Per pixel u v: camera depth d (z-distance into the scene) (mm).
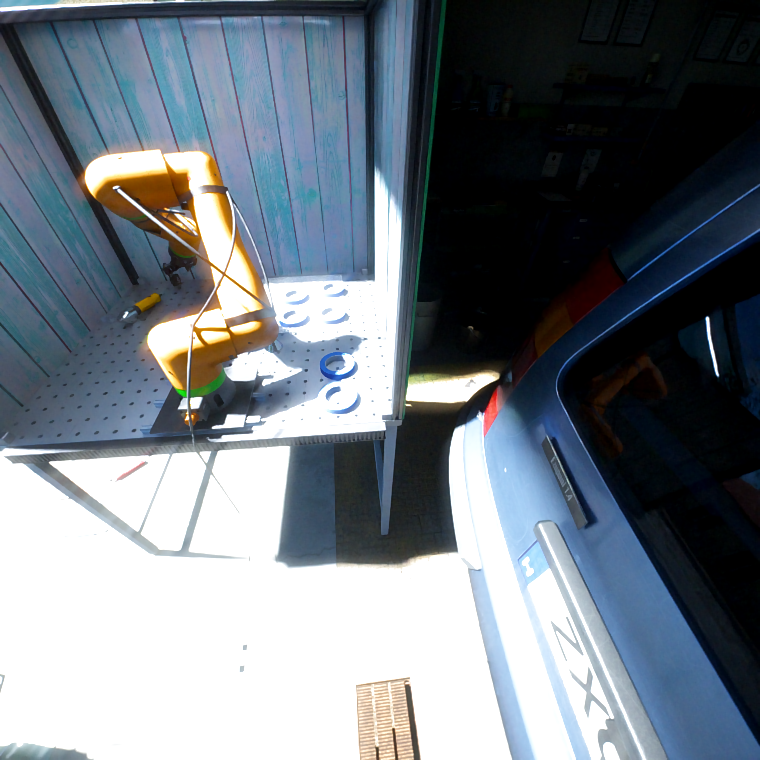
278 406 953
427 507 1668
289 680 1177
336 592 1388
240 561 1473
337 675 1189
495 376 2387
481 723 1091
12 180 938
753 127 399
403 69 605
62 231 1114
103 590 1375
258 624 1301
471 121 2564
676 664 300
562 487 466
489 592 622
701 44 2336
